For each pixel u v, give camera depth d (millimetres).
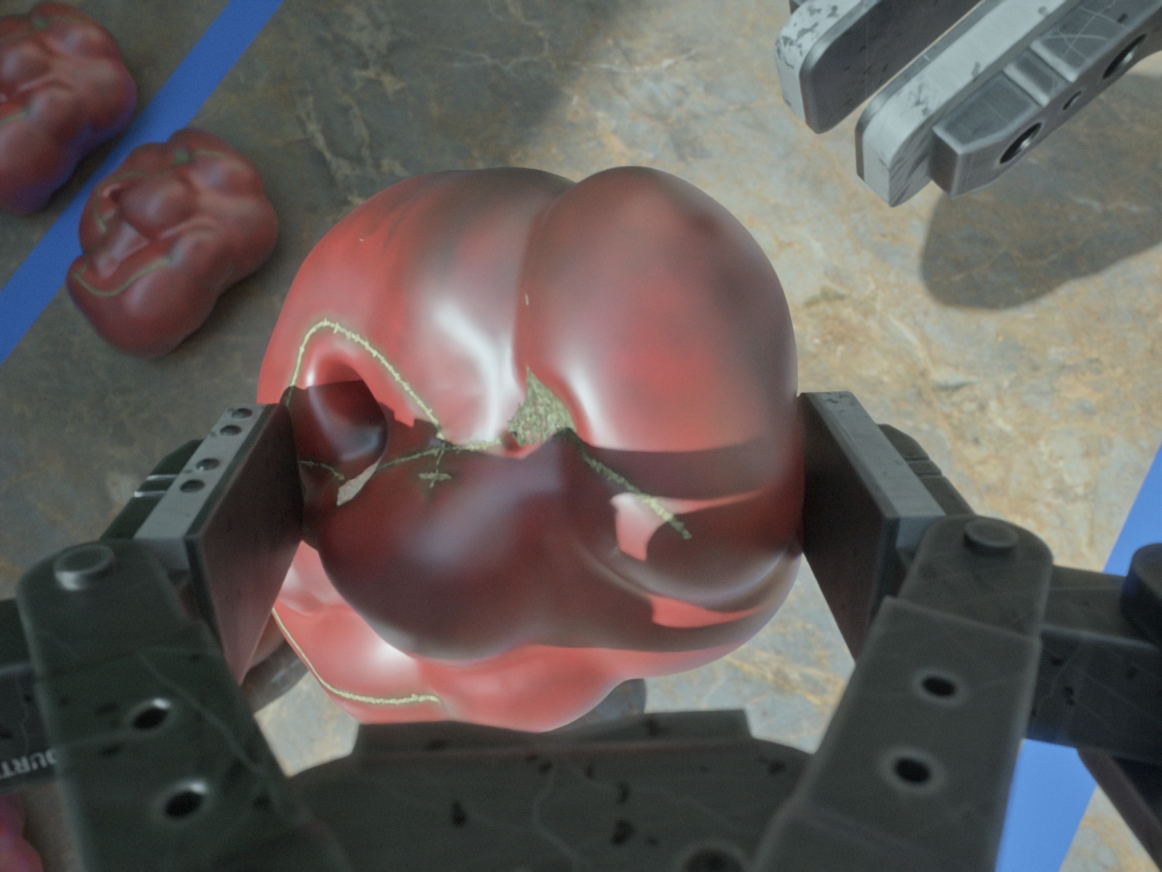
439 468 114
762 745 70
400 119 474
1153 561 90
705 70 460
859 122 115
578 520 111
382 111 477
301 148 476
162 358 449
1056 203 416
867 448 114
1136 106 425
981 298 407
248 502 111
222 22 508
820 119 131
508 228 113
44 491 435
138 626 80
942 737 62
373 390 125
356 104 480
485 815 63
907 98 111
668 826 63
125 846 54
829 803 57
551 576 116
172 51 507
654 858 60
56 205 485
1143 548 92
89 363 454
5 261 478
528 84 471
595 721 373
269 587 119
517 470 112
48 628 80
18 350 461
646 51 468
